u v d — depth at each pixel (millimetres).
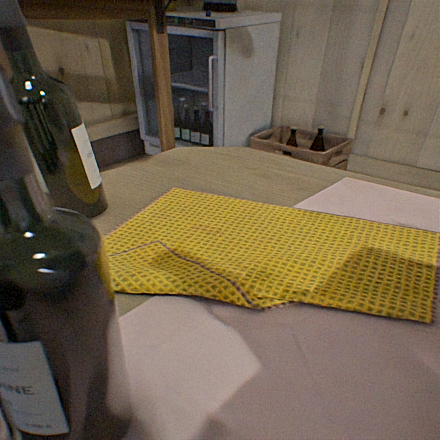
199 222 612
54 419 277
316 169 794
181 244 561
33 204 214
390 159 2263
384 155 2270
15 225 213
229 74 2039
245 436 336
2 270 207
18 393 261
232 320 442
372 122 2222
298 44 2249
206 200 673
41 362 244
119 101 2401
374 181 748
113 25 2200
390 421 350
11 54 490
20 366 244
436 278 504
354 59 2126
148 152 2577
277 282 475
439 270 519
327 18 2111
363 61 2107
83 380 267
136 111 2516
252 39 2062
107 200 642
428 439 339
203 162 820
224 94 2077
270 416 350
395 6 1933
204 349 408
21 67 497
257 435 337
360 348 413
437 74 1961
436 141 2096
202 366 391
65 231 225
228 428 342
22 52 489
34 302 218
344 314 452
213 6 2087
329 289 472
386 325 440
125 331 428
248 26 2006
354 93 2203
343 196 695
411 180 2238
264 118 2415
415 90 2040
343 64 2166
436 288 488
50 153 543
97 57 2202
